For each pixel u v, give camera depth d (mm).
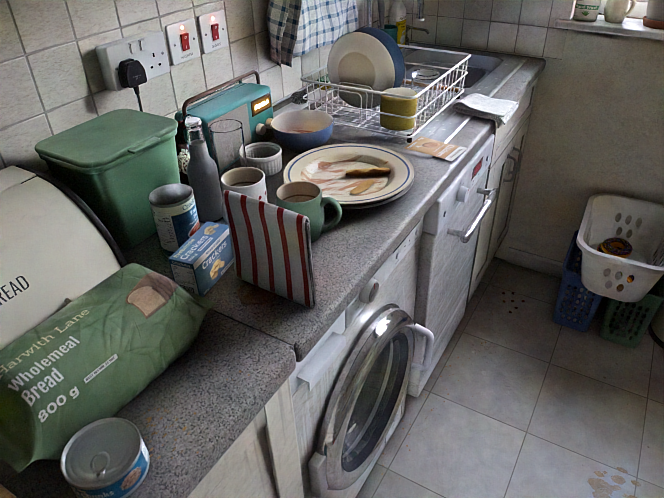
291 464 851
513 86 1565
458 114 1379
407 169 1052
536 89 1881
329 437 1002
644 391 1710
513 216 2202
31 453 513
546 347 1892
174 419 615
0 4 787
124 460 532
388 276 1123
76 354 546
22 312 680
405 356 1310
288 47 1343
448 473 1499
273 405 730
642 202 1840
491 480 1476
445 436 1602
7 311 666
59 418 531
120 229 877
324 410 1042
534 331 1961
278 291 787
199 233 819
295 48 1401
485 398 1715
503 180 1798
